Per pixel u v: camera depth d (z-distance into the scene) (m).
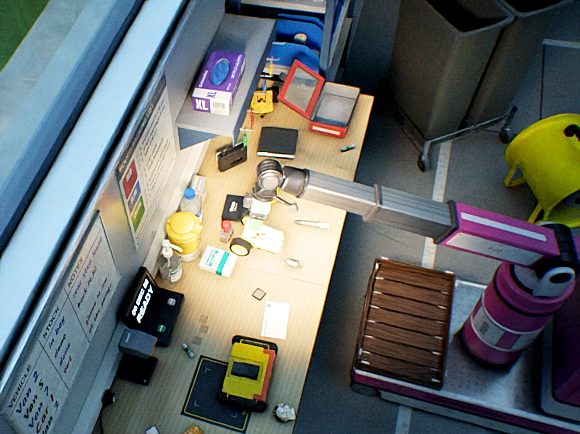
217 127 2.150
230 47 2.367
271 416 1.919
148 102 1.896
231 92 2.144
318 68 2.761
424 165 3.370
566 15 3.985
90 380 1.952
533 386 2.487
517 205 3.250
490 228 1.958
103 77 1.871
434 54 2.958
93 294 1.793
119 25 1.937
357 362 2.555
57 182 1.663
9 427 1.492
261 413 1.927
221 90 2.153
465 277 3.056
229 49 2.362
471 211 1.974
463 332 2.575
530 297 2.117
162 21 1.986
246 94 2.223
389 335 2.650
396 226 1.962
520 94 3.663
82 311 1.743
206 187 2.393
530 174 3.055
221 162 2.411
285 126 2.563
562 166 2.912
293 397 1.944
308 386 2.839
